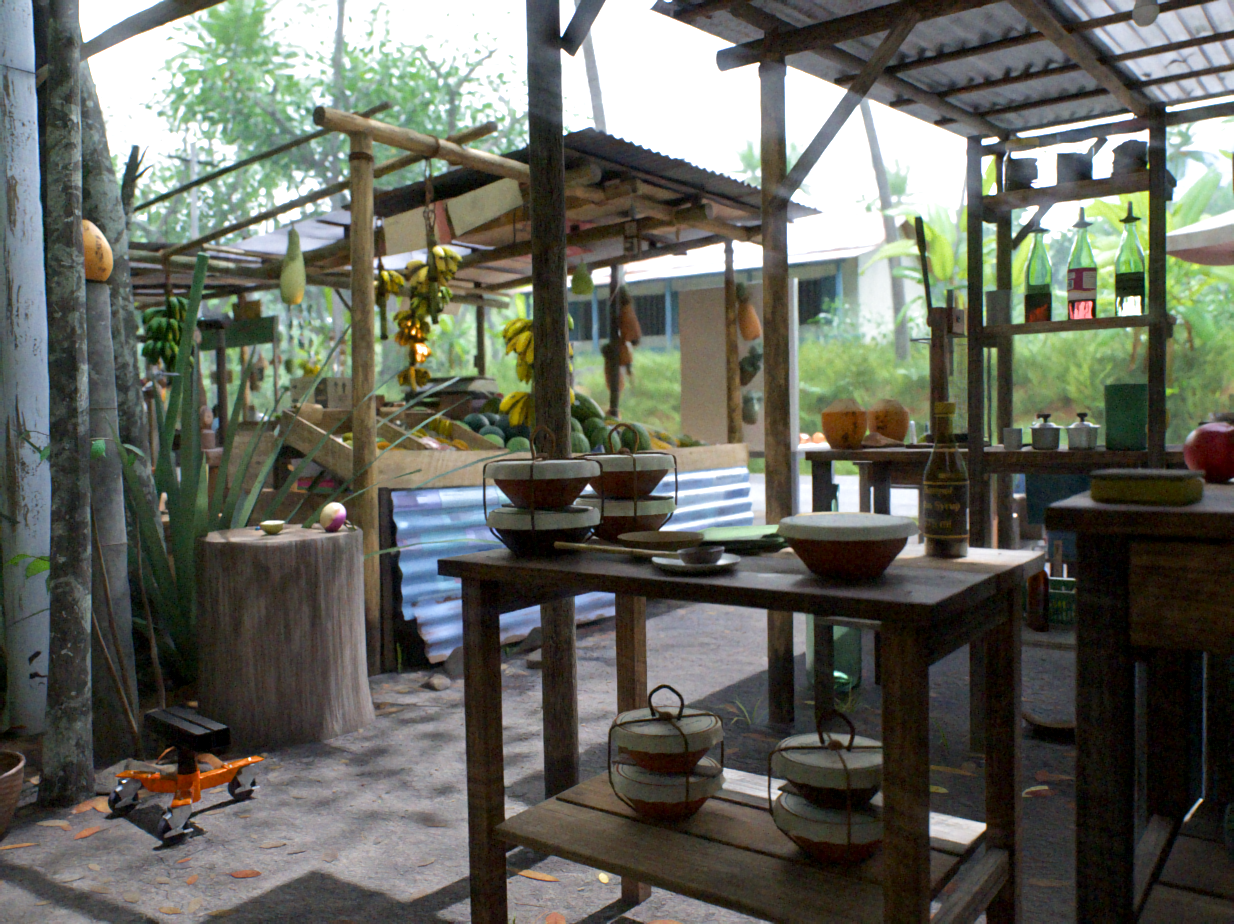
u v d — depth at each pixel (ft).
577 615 15.403
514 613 14.414
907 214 52.100
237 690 10.052
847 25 9.582
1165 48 12.520
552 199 7.278
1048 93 15.050
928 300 10.419
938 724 10.277
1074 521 3.485
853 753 4.995
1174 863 4.102
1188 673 4.759
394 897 6.777
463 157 13.783
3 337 10.380
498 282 25.577
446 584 13.575
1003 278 16.730
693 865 4.927
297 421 13.447
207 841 7.764
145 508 10.601
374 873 7.147
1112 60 12.874
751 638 14.453
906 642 4.008
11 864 7.428
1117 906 3.535
